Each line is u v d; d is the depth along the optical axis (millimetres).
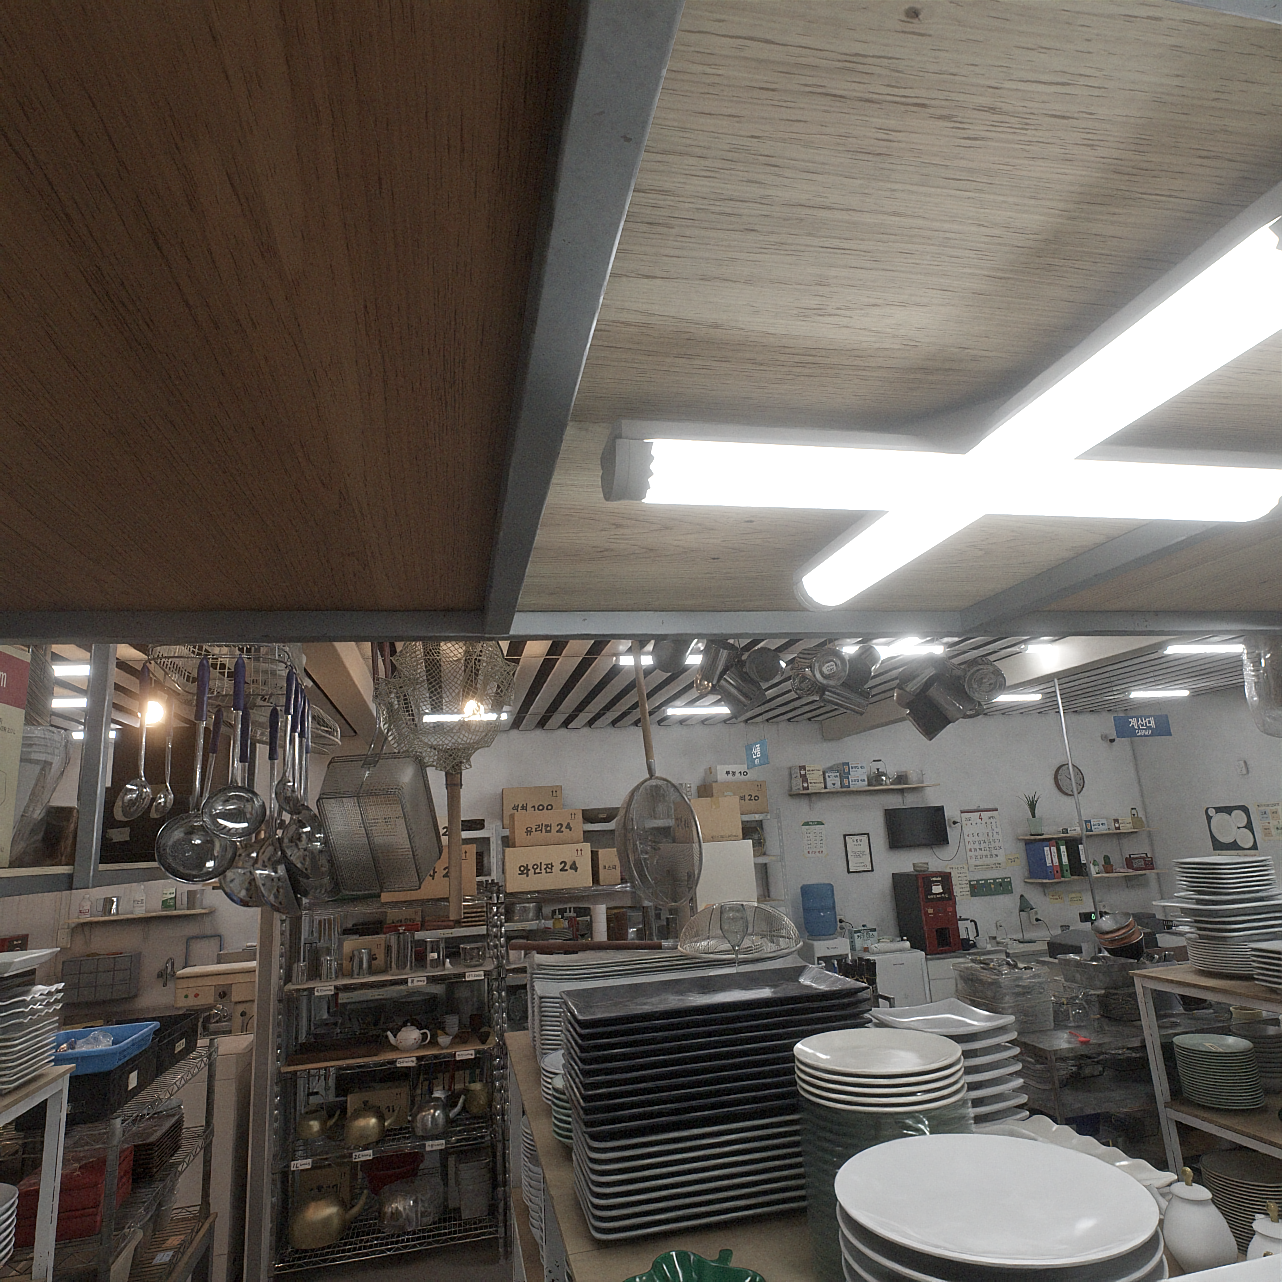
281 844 1797
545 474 540
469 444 557
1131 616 1152
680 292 414
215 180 328
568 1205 1086
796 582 820
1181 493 594
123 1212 2260
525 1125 1905
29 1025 1803
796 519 731
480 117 307
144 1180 2205
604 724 6633
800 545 799
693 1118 993
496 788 6527
